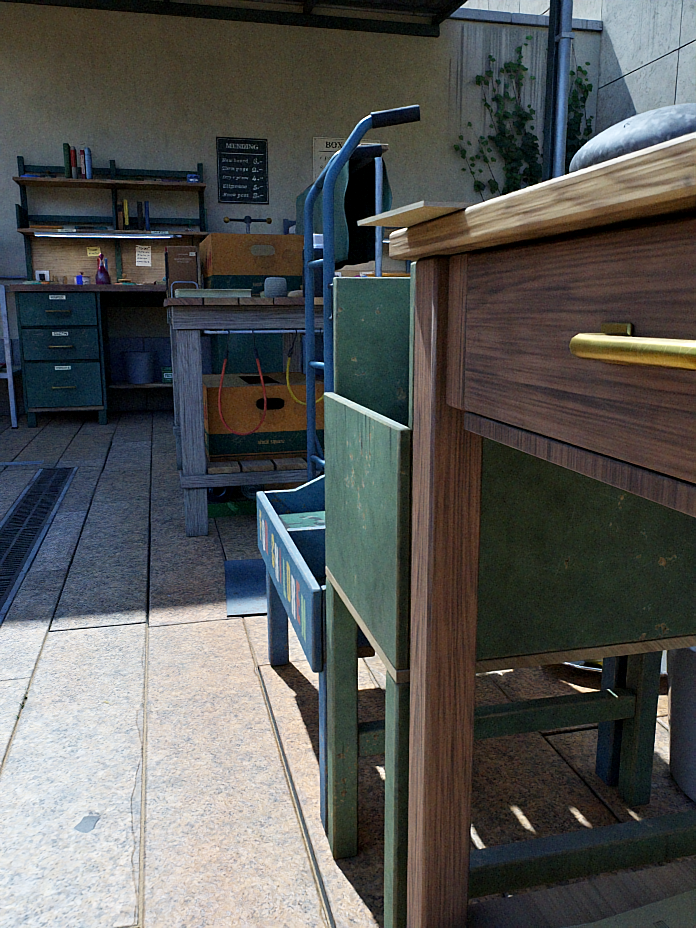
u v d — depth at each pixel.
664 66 5.029
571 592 0.689
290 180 5.386
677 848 0.784
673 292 0.295
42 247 5.045
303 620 1.025
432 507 0.557
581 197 0.314
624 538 0.691
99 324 4.623
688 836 0.784
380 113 1.610
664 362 0.247
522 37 5.582
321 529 1.228
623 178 0.285
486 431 0.476
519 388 0.425
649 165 0.270
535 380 0.406
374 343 0.887
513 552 0.667
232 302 2.227
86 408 4.698
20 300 4.477
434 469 0.551
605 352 0.278
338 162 1.623
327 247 1.654
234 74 5.167
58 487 3.085
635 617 0.711
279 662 1.520
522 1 6.849
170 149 5.162
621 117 5.511
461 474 0.556
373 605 0.724
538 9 6.582
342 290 0.866
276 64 5.218
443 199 5.672
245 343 4.832
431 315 0.532
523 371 0.419
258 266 2.907
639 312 0.316
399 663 0.661
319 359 5.660
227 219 4.945
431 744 0.595
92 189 5.095
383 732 0.969
